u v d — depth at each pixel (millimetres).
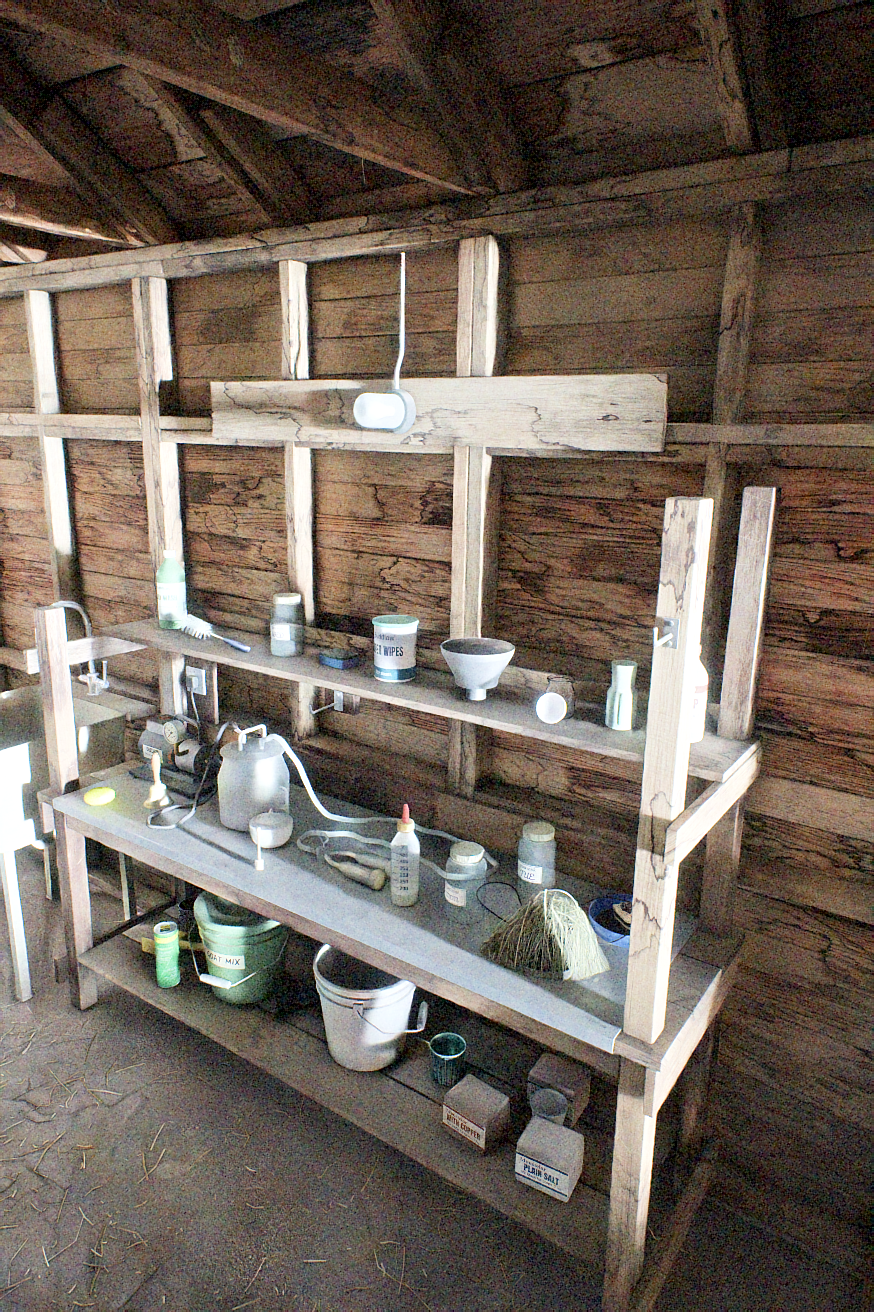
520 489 2187
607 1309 1781
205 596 2949
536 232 1975
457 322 2095
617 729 1877
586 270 1981
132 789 2654
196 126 2056
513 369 2133
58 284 2921
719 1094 2199
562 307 2032
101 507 3177
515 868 2218
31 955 3079
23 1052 2605
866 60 1542
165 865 2382
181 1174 2197
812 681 1873
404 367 2313
